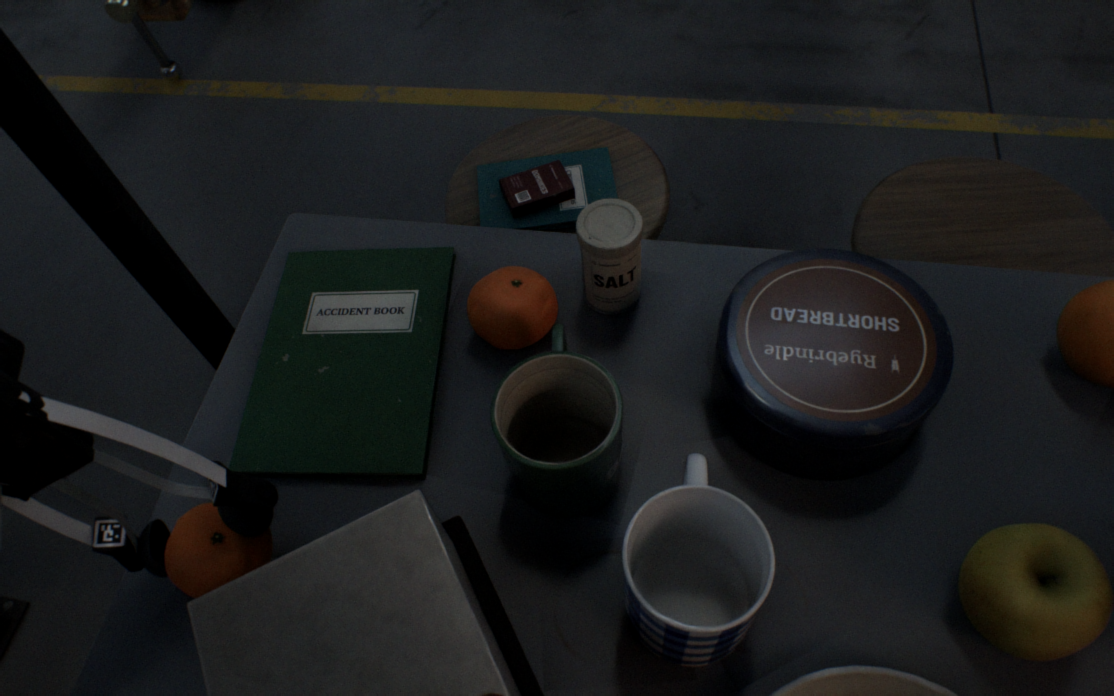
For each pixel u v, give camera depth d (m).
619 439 0.482
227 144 1.917
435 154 1.814
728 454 0.549
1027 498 0.509
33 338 1.651
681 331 0.608
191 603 0.428
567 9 2.056
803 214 1.599
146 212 1.820
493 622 0.492
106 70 2.146
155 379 1.557
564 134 1.142
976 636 0.468
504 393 0.494
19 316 1.690
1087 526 0.495
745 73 1.847
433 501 0.555
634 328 0.614
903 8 1.914
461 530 0.527
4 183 1.937
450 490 0.558
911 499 0.517
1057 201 0.981
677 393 0.579
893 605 0.483
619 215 0.567
